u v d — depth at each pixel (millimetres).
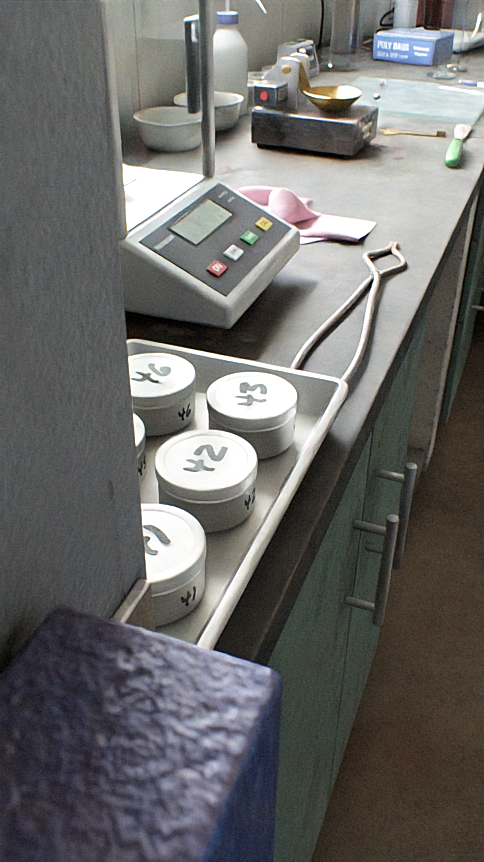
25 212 131
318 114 1237
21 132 125
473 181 1150
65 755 129
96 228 153
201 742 131
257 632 445
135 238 700
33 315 139
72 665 144
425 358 1803
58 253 142
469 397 2272
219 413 560
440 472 1975
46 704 137
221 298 691
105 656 145
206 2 749
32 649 147
